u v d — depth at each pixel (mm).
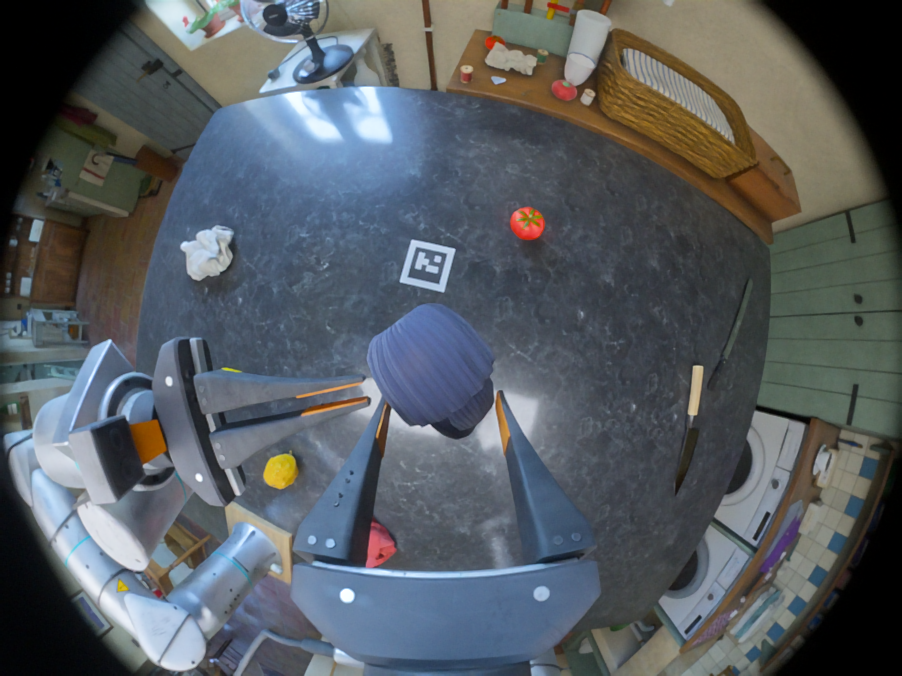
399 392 162
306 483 477
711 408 460
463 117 455
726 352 450
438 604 66
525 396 466
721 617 428
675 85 357
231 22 355
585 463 467
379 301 466
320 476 476
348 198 463
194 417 126
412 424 177
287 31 330
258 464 479
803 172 332
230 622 1438
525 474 126
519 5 372
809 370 509
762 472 650
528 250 461
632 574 473
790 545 418
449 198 460
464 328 173
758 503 599
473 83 505
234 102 819
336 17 444
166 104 600
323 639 1128
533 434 468
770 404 705
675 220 453
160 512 144
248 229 467
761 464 657
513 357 465
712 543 749
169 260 473
